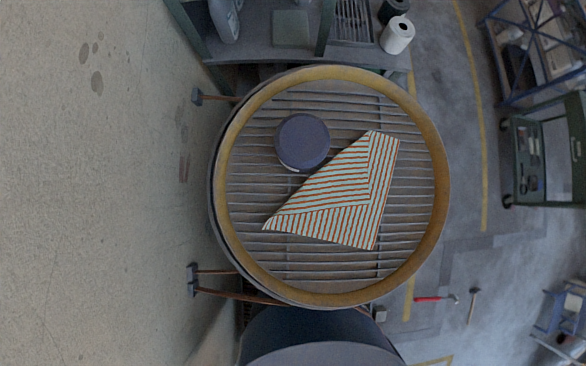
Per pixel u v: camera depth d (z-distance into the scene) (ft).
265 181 1.738
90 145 1.091
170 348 1.848
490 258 5.056
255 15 2.515
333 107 1.757
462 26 5.349
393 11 2.196
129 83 1.404
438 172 1.648
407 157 1.740
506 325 4.953
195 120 2.721
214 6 1.832
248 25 2.508
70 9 0.724
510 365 4.865
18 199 0.607
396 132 1.682
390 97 1.709
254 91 1.773
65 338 0.731
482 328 4.958
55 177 0.836
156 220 1.886
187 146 2.536
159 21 1.628
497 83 5.280
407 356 4.933
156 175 1.893
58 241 0.834
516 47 4.418
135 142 1.560
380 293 1.511
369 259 1.705
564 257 5.048
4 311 0.427
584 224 5.104
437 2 5.382
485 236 5.083
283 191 1.749
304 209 1.573
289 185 1.645
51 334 0.649
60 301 0.772
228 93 3.569
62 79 0.811
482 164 5.162
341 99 1.752
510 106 5.253
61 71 0.792
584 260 5.036
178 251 2.295
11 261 0.531
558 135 5.241
